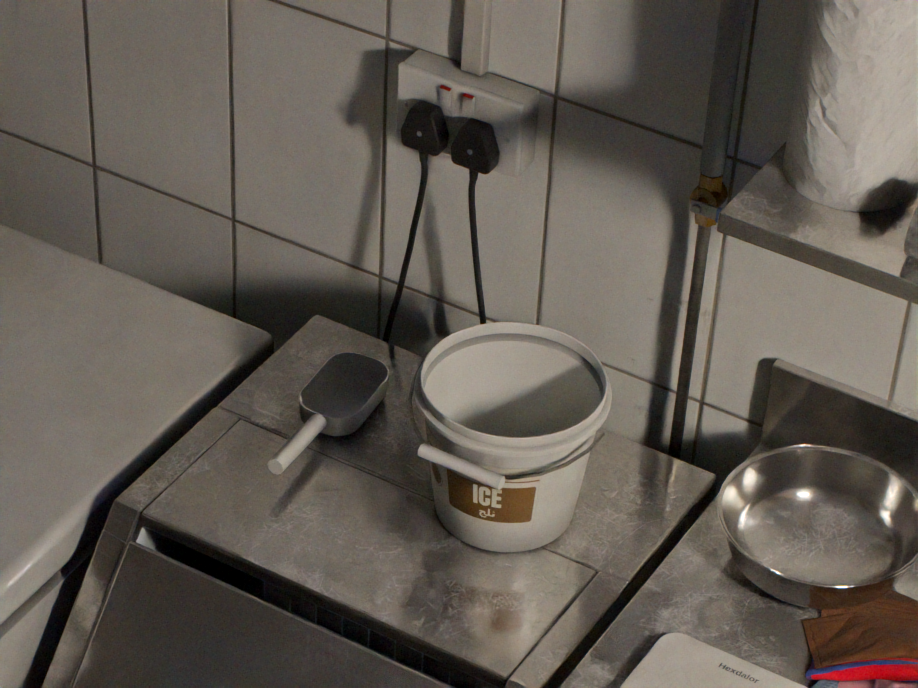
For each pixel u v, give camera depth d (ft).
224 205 9.461
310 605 9.127
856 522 8.192
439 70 8.374
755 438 8.667
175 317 9.273
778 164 7.233
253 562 8.236
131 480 8.721
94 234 9.975
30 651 8.592
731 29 7.567
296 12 8.686
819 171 7.027
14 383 9.002
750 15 7.657
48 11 9.369
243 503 8.439
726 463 8.812
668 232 8.345
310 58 8.777
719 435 8.752
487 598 8.110
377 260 9.182
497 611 8.067
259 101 9.038
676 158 8.143
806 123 6.982
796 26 7.588
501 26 8.223
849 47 6.728
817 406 8.325
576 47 8.102
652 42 7.923
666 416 8.840
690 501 8.443
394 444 8.654
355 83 8.729
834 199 7.056
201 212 9.554
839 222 7.029
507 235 8.755
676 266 8.412
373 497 8.459
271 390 8.864
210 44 9.005
